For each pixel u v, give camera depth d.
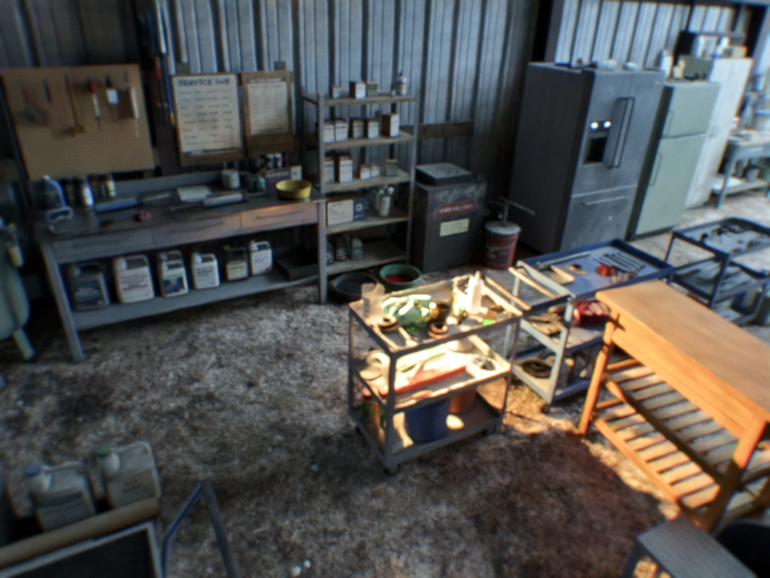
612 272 3.195
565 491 2.820
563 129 4.766
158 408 3.250
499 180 5.932
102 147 3.723
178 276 3.944
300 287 4.642
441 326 2.628
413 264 5.044
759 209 6.969
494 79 5.315
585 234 5.179
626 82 4.560
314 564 2.404
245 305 4.345
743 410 2.204
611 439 2.977
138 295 3.883
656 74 4.696
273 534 2.530
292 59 4.320
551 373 3.493
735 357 2.393
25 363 3.571
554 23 5.126
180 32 3.833
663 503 2.769
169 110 3.503
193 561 2.389
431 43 4.824
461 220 4.880
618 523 2.654
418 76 4.901
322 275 4.296
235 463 2.901
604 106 4.556
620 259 3.417
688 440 2.559
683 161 5.577
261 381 3.517
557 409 3.388
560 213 5.016
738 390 2.185
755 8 6.756
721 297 3.780
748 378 2.259
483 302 2.913
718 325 2.631
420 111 5.105
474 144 5.551
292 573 2.358
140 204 3.722
